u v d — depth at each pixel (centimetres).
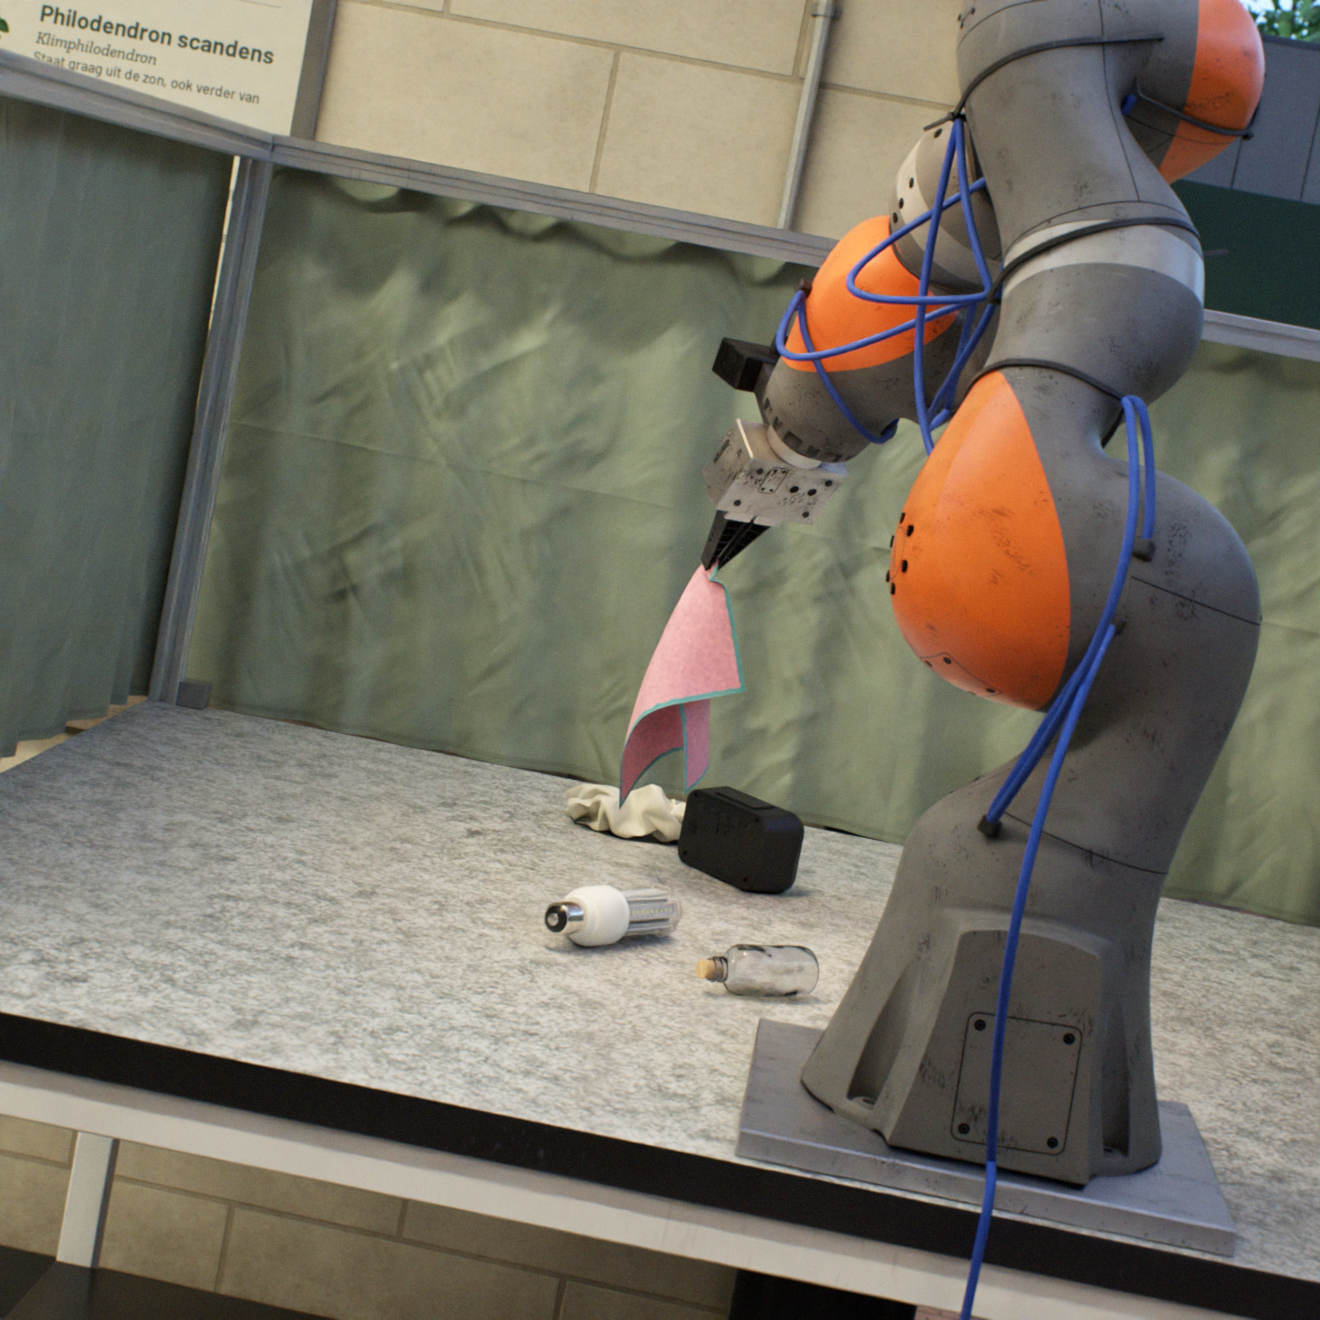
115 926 220.5
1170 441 314.6
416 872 259.0
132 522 301.8
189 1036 195.4
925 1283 191.5
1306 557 314.7
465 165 349.0
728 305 316.3
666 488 317.6
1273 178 1119.2
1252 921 313.4
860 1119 197.6
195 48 350.5
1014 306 206.5
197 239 308.6
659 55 345.4
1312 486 313.9
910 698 317.8
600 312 317.8
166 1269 365.7
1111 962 197.5
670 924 257.6
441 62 348.2
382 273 318.4
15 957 206.6
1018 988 191.4
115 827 254.1
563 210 311.6
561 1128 191.2
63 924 218.2
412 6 348.0
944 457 199.4
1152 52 211.9
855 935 267.8
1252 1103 232.9
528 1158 191.5
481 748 321.8
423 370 319.5
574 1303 360.5
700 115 345.6
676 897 269.4
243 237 314.9
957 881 197.7
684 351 316.2
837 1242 191.6
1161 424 314.0
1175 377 207.5
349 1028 204.8
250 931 226.7
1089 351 200.9
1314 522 314.1
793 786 320.4
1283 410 313.9
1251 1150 218.4
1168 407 313.9
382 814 281.8
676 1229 192.3
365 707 323.1
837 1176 191.5
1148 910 200.0
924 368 246.8
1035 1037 191.6
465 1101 192.6
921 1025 196.2
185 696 319.8
